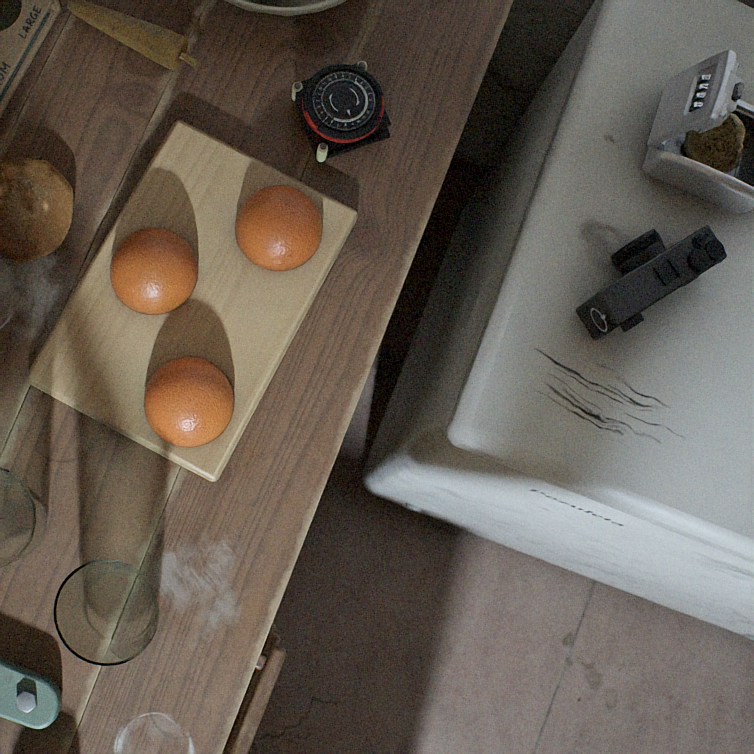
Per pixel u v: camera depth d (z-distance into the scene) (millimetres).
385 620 1758
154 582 874
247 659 873
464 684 1757
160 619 870
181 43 921
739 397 981
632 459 959
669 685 1798
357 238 942
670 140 1013
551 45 1430
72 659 856
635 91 1019
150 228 886
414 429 1239
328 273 934
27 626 855
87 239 913
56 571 865
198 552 882
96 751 846
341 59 968
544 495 1107
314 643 1739
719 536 961
